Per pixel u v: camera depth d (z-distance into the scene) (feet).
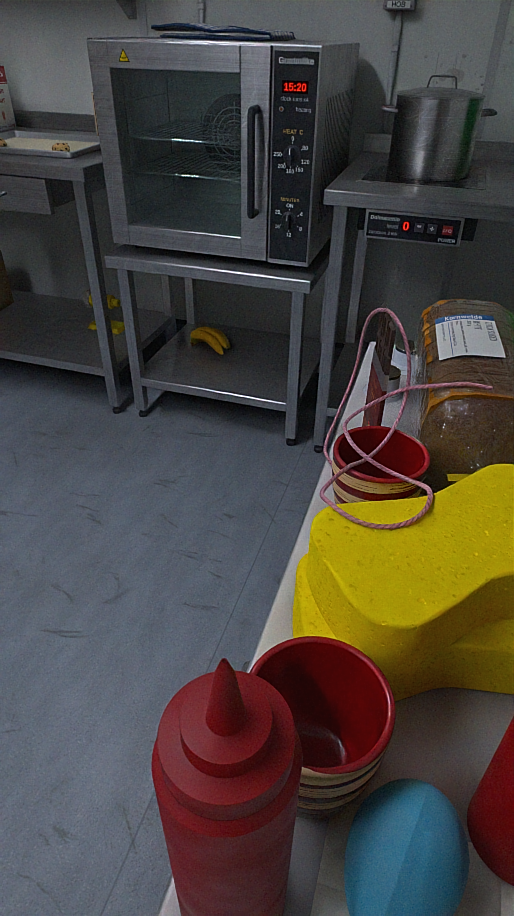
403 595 1.113
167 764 0.626
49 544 5.641
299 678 1.169
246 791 0.605
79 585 5.238
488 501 1.342
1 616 4.948
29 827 3.657
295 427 6.860
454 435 1.707
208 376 7.193
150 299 8.864
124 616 4.974
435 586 1.133
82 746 4.073
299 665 1.146
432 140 5.204
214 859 0.656
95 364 7.249
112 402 7.439
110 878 3.448
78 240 8.646
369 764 0.928
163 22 6.688
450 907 0.872
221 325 8.427
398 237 5.163
